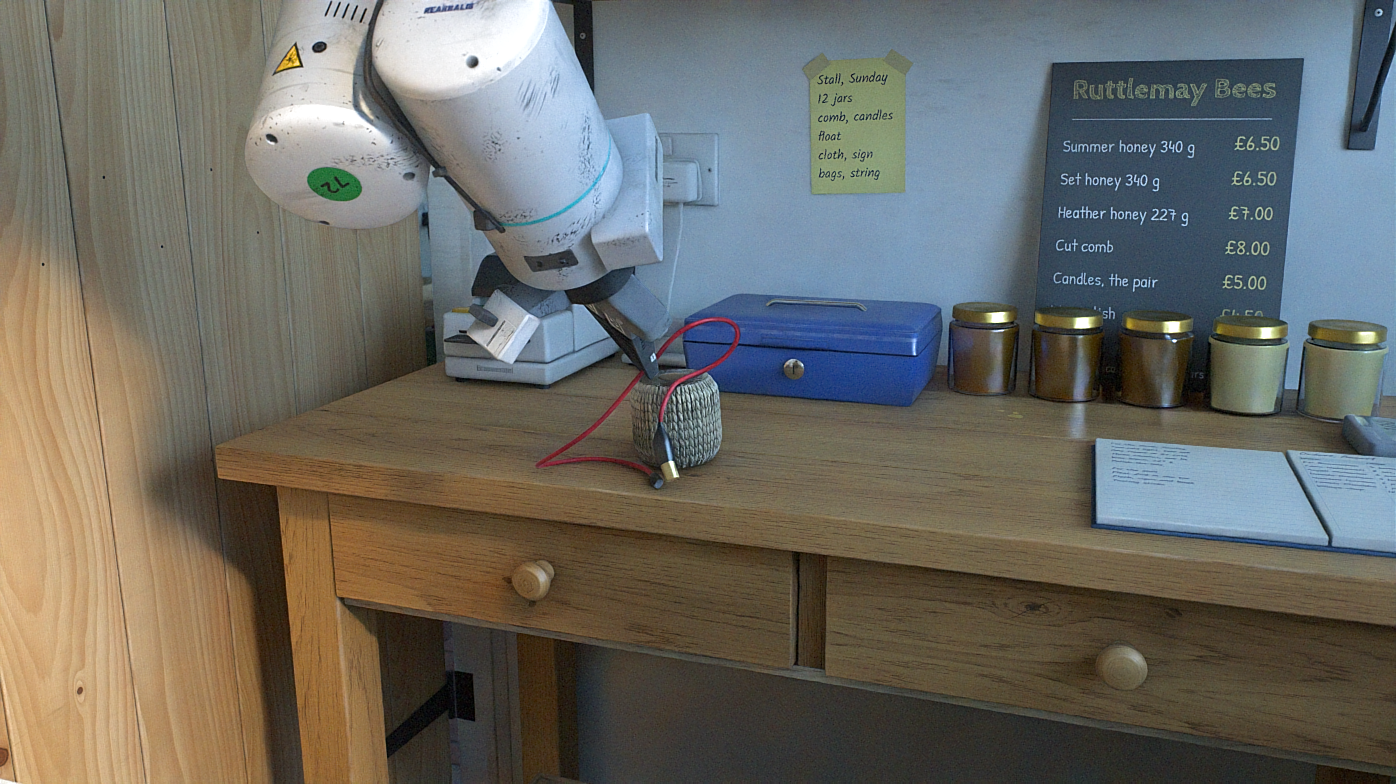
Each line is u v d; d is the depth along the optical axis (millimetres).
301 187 663
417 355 1579
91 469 1089
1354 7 1152
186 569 1211
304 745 1162
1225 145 1201
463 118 606
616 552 982
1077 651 864
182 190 1167
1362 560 779
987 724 1454
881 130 1335
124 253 1105
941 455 1018
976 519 861
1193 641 833
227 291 1236
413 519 1048
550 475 970
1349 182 1187
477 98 596
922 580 893
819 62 1342
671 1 1388
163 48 1130
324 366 1396
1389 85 1156
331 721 1142
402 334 1542
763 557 936
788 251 1407
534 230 689
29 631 1039
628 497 926
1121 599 844
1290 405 1176
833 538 873
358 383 1461
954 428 1104
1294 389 1241
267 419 1309
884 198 1353
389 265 1504
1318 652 805
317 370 1385
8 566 1014
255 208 1266
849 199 1367
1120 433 1081
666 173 1390
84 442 1079
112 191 1087
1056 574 820
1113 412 1154
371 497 1015
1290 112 1178
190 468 1206
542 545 1006
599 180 688
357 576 1085
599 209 700
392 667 1580
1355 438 1022
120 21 1081
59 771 1081
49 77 1015
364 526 1069
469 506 980
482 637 1687
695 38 1388
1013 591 870
